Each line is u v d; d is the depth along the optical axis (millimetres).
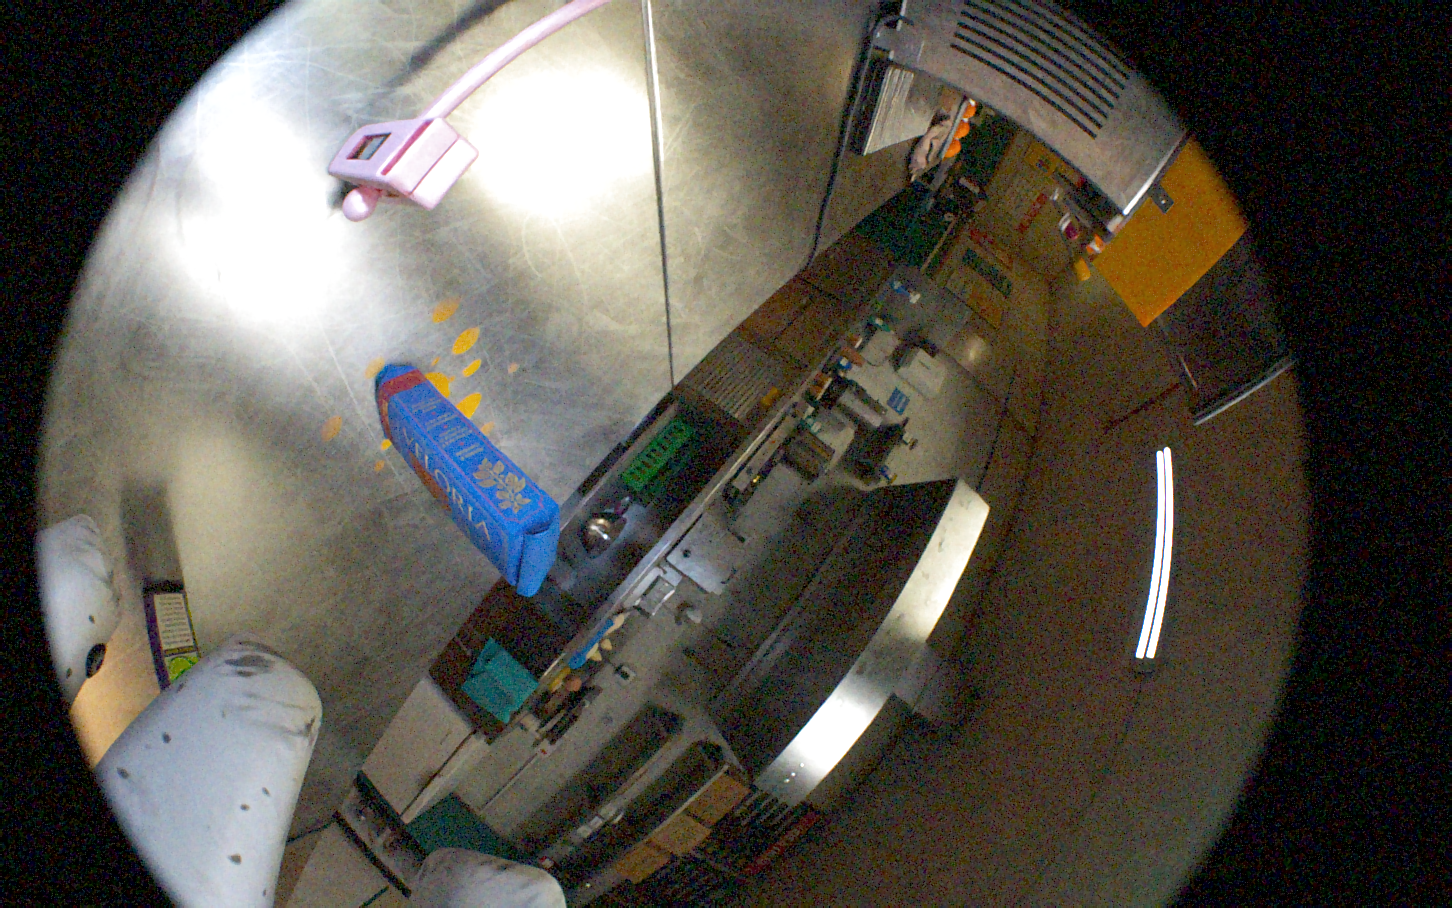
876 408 1857
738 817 1639
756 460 1647
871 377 2303
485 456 112
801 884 1242
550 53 57
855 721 1170
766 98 141
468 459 109
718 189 199
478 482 105
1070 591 1142
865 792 1565
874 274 1803
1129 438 1007
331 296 78
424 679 1333
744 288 357
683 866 1550
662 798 1703
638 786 1726
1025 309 2573
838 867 1185
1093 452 1346
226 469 68
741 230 264
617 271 199
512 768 1751
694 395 1571
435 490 118
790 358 1636
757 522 2081
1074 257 193
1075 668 861
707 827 1461
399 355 123
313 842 223
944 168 1600
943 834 882
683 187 177
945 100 284
